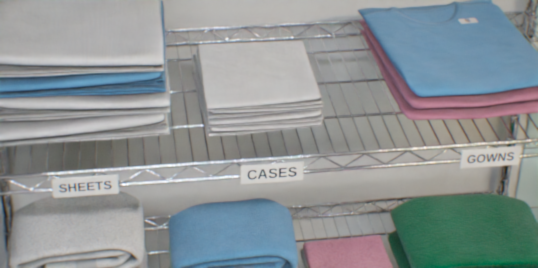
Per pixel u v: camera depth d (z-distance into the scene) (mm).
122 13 1672
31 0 1698
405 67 1684
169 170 2103
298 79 1668
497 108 1683
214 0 1932
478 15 1870
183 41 1964
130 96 1589
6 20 1635
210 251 1798
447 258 1888
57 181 1526
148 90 1575
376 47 1799
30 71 1532
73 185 1533
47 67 1542
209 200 2155
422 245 1929
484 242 1936
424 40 1783
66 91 1560
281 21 1976
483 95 1676
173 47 1967
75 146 2040
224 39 1949
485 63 1721
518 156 1638
